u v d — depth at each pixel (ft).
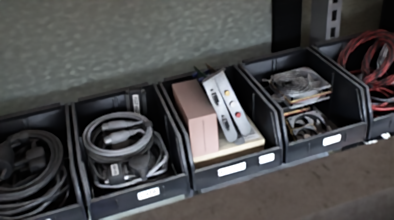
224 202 0.617
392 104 2.481
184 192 2.062
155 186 1.988
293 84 2.488
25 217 1.890
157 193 2.010
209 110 2.075
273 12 2.807
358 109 2.271
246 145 2.207
